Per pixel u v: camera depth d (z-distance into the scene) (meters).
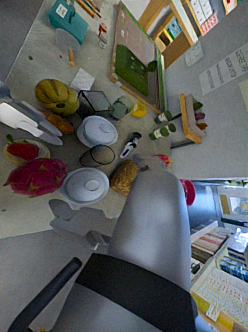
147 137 0.549
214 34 0.624
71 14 0.345
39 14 0.333
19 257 0.739
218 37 0.603
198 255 1.624
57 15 0.340
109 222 0.076
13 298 0.690
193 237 1.851
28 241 0.780
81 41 0.381
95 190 0.227
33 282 0.755
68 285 0.866
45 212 0.248
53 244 0.860
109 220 0.078
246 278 1.183
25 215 0.227
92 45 0.443
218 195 3.838
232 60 0.526
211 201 3.280
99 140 0.282
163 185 0.070
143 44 0.680
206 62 0.627
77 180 0.221
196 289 0.989
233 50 0.533
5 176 0.221
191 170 0.570
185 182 0.478
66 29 0.353
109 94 0.446
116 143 0.417
